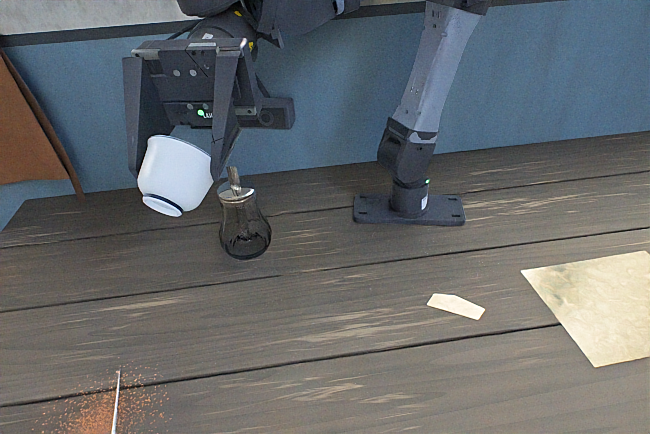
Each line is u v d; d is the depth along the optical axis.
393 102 0.824
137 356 0.532
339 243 0.685
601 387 0.471
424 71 0.590
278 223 0.735
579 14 0.770
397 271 0.628
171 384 0.499
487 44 0.780
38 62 0.697
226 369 0.511
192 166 0.342
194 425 0.459
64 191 0.842
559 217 0.712
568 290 0.583
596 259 0.628
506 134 0.902
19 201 0.842
